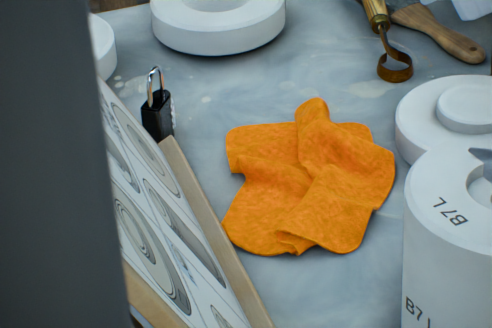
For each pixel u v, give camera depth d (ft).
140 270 2.479
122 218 2.661
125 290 0.511
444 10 4.780
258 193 3.873
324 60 4.523
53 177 0.466
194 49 4.506
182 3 4.605
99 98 0.460
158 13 4.559
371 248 3.641
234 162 3.991
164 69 4.530
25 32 0.431
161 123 4.049
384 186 3.863
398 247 3.638
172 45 4.551
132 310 3.474
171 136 4.029
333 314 3.419
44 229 0.477
